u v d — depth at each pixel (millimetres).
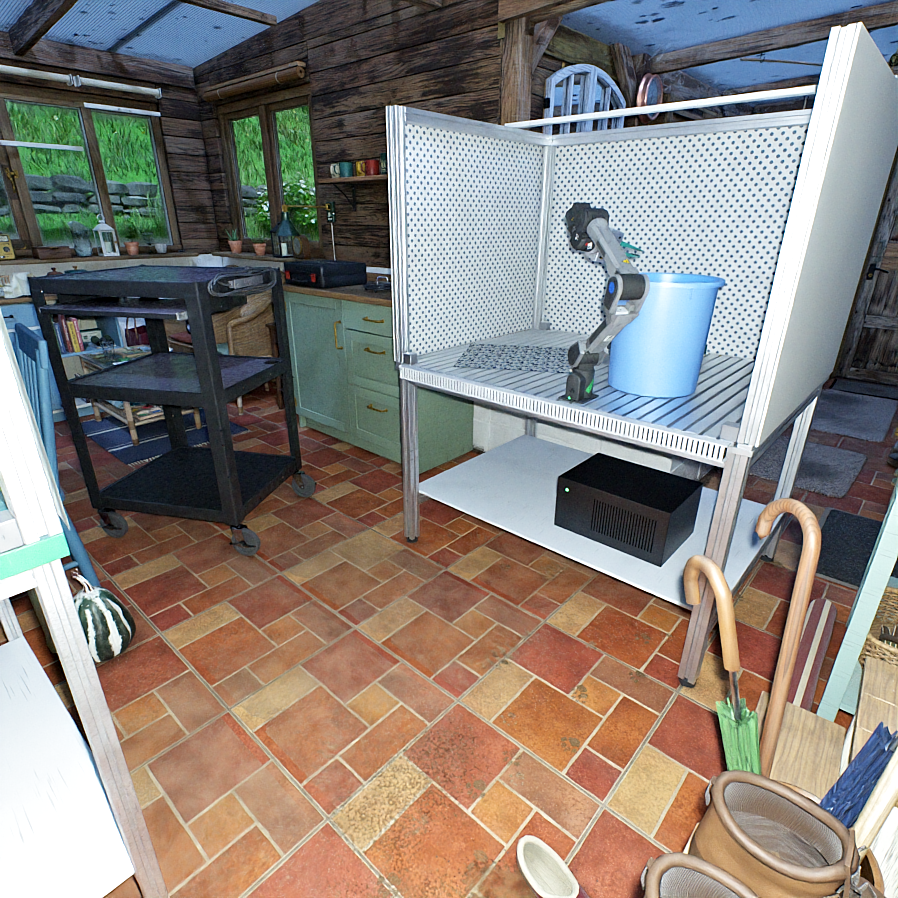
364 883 1130
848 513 2546
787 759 1150
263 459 2616
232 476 2087
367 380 2944
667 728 1477
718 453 1314
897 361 4460
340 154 3282
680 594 1628
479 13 2446
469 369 1923
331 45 3081
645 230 2196
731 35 2886
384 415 2946
